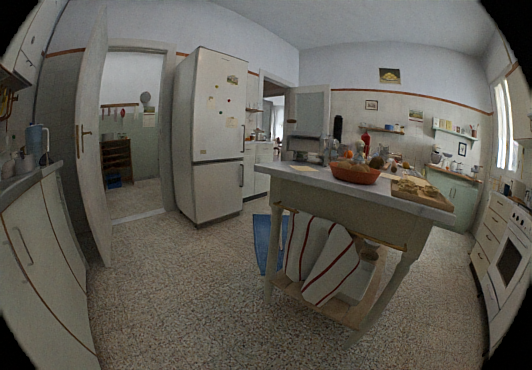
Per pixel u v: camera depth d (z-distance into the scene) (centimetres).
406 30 130.5
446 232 152.3
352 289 74.3
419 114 191.6
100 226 102.3
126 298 76.4
